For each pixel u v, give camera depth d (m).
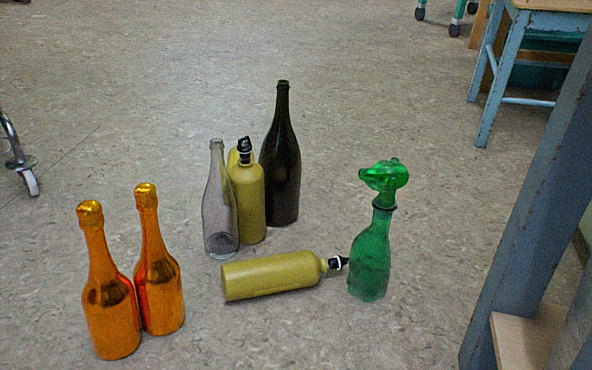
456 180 1.500
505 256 0.776
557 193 0.681
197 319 1.023
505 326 0.796
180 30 2.494
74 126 1.651
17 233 1.214
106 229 1.239
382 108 1.888
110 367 0.928
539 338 0.782
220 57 2.233
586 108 0.612
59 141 1.569
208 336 0.990
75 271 1.120
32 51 2.145
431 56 2.369
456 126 1.791
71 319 1.013
